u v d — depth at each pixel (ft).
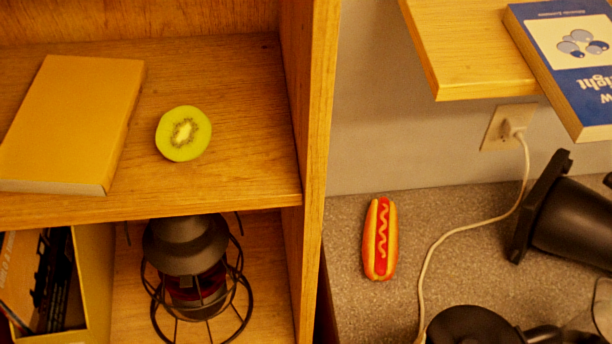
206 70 2.284
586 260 3.010
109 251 3.118
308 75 1.523
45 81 2.106
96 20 2.300
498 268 3.249
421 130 3.178
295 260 2.561
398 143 3.237
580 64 1.826
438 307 3.086
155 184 1.927
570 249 2.999
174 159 1.901
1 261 2.395
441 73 1.883
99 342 2.731
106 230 3.098
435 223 3.422
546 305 3.118
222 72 2.281
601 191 3.620
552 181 3.026
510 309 3.095
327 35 1.384
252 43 2.398
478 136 3.284
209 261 2.486
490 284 3.184
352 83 2.838
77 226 2.563
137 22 2.332
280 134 2.088
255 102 2.184
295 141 2.074
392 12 2.543
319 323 3.844
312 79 1.486
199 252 2.467
